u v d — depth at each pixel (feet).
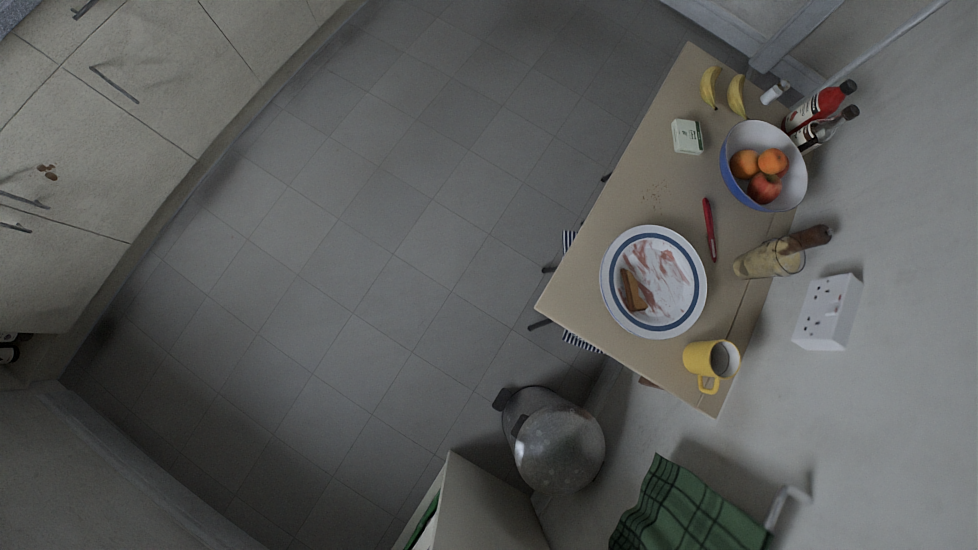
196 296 4.509
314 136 5.100
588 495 3.337
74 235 3.356
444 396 4.592
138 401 4.168
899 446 1.249
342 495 4.232
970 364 1.151
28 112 2.477
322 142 5.093
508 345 4.792
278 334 4.532
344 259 4.803
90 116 2.945
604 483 3.220
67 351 4.053
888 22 4.470
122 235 3.899
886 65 2.504
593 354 4.871
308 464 4.263
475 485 3.774
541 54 5.741
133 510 3.312
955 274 1.366
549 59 5.735
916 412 1.255
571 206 5.251
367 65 5.410
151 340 4.334
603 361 4.865
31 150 2.632
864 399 1.499
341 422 4.405
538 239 5.107
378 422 4.451
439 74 5.486
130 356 4.262
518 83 5.582
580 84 5.692
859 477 1.330
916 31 2.319
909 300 1.525
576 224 5.204
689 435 2.564
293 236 4.795
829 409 1.645
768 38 5.778
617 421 3.729
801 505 1.495
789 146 2.584
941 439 1.122
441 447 4.466
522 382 4.716
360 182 5.029
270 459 4.224
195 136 4.146
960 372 1.172
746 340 2.528
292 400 4.394
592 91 5.687
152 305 4.420
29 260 3.034
